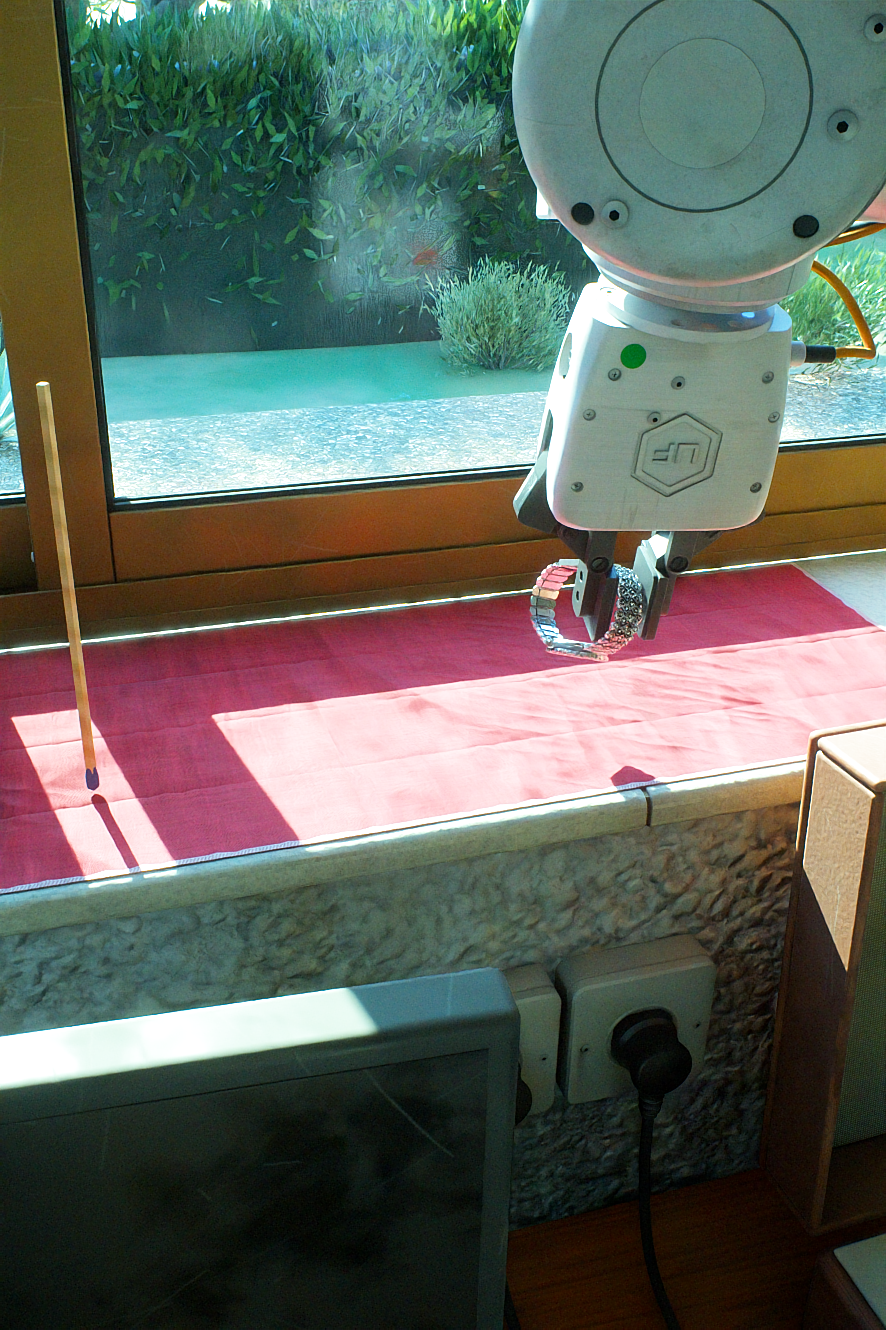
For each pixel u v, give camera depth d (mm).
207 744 684
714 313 535
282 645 787
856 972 618
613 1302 738
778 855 729
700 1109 805
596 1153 796
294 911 647
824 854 625
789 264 338
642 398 545
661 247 338
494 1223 437
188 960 641
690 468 571
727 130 317
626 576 638
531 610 702
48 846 601
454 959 693
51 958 616
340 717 709
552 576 699
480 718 712
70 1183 385
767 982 773
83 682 613
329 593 823
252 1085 384
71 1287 405
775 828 719
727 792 660
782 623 824
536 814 634
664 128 320
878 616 838
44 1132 374
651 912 720
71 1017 635
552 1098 722
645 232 337
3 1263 394
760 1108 824
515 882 683
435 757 676
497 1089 408
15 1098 367
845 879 611
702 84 312
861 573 899
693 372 541
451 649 785
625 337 530
